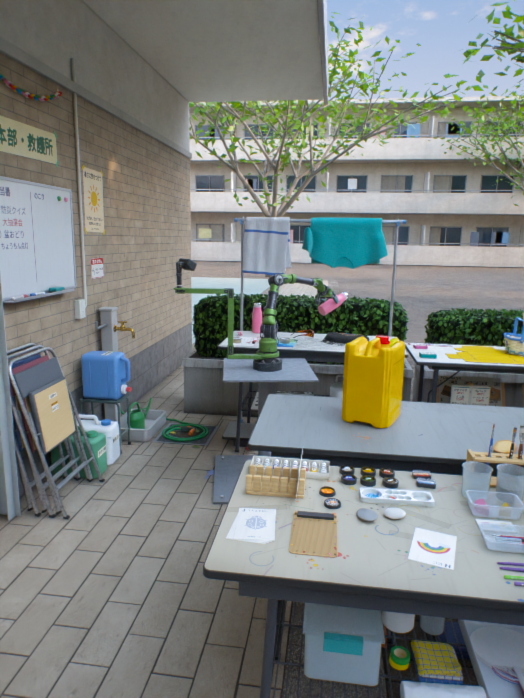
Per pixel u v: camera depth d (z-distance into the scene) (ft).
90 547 7.960
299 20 11.749
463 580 3.723
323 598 3.812
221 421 13.512
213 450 11.659
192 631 6.295
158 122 15.905
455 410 7.048
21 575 7.281
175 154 17.672
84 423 10.974
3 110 8.508
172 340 18.209
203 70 15.374
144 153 14.822
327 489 4.998
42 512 8.847
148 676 5.642
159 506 9.199
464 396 11.043
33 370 8.894
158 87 15.774
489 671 4.621
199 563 7.608
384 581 3.699
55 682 5.556
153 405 14.691
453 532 4.334
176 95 17.549
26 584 7.095
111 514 8.911
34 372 8.906
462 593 3.585
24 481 8.788
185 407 14.071
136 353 14.864
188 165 19.281
